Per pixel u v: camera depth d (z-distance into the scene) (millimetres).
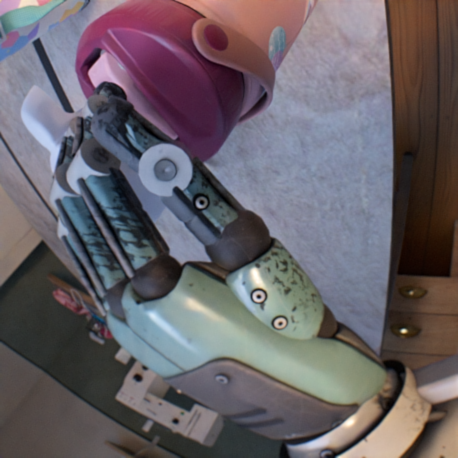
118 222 73
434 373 64
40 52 415
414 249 1392
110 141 75
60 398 1258
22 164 641
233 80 131
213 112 124
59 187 84
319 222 356
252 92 153
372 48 245
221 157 364
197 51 121
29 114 197
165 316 62
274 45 158
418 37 984
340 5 241
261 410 57
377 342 460
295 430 56
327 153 306
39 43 407
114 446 924
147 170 74
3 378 1189
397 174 1239
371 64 251
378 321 422
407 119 1120
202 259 506
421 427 52
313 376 59
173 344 62
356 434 53
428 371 66
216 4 141
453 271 1035
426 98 1058
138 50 123
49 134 197
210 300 65
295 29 186
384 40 239
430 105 1063
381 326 427
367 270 368
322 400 57
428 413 55
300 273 73
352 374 62
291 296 68
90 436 1062
